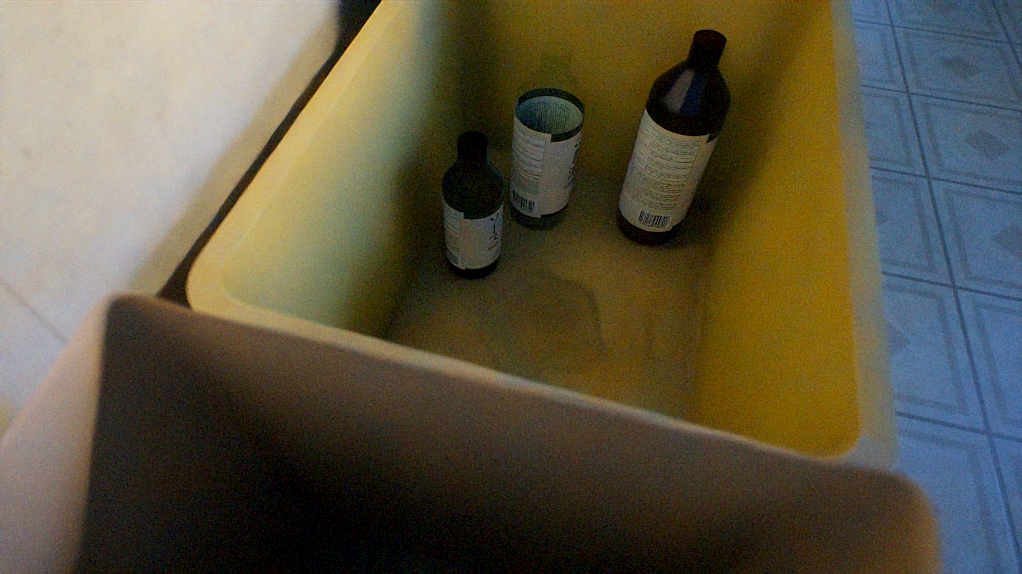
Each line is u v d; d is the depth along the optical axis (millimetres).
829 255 327
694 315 562
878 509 197
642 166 537
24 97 228
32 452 194
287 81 411
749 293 443
